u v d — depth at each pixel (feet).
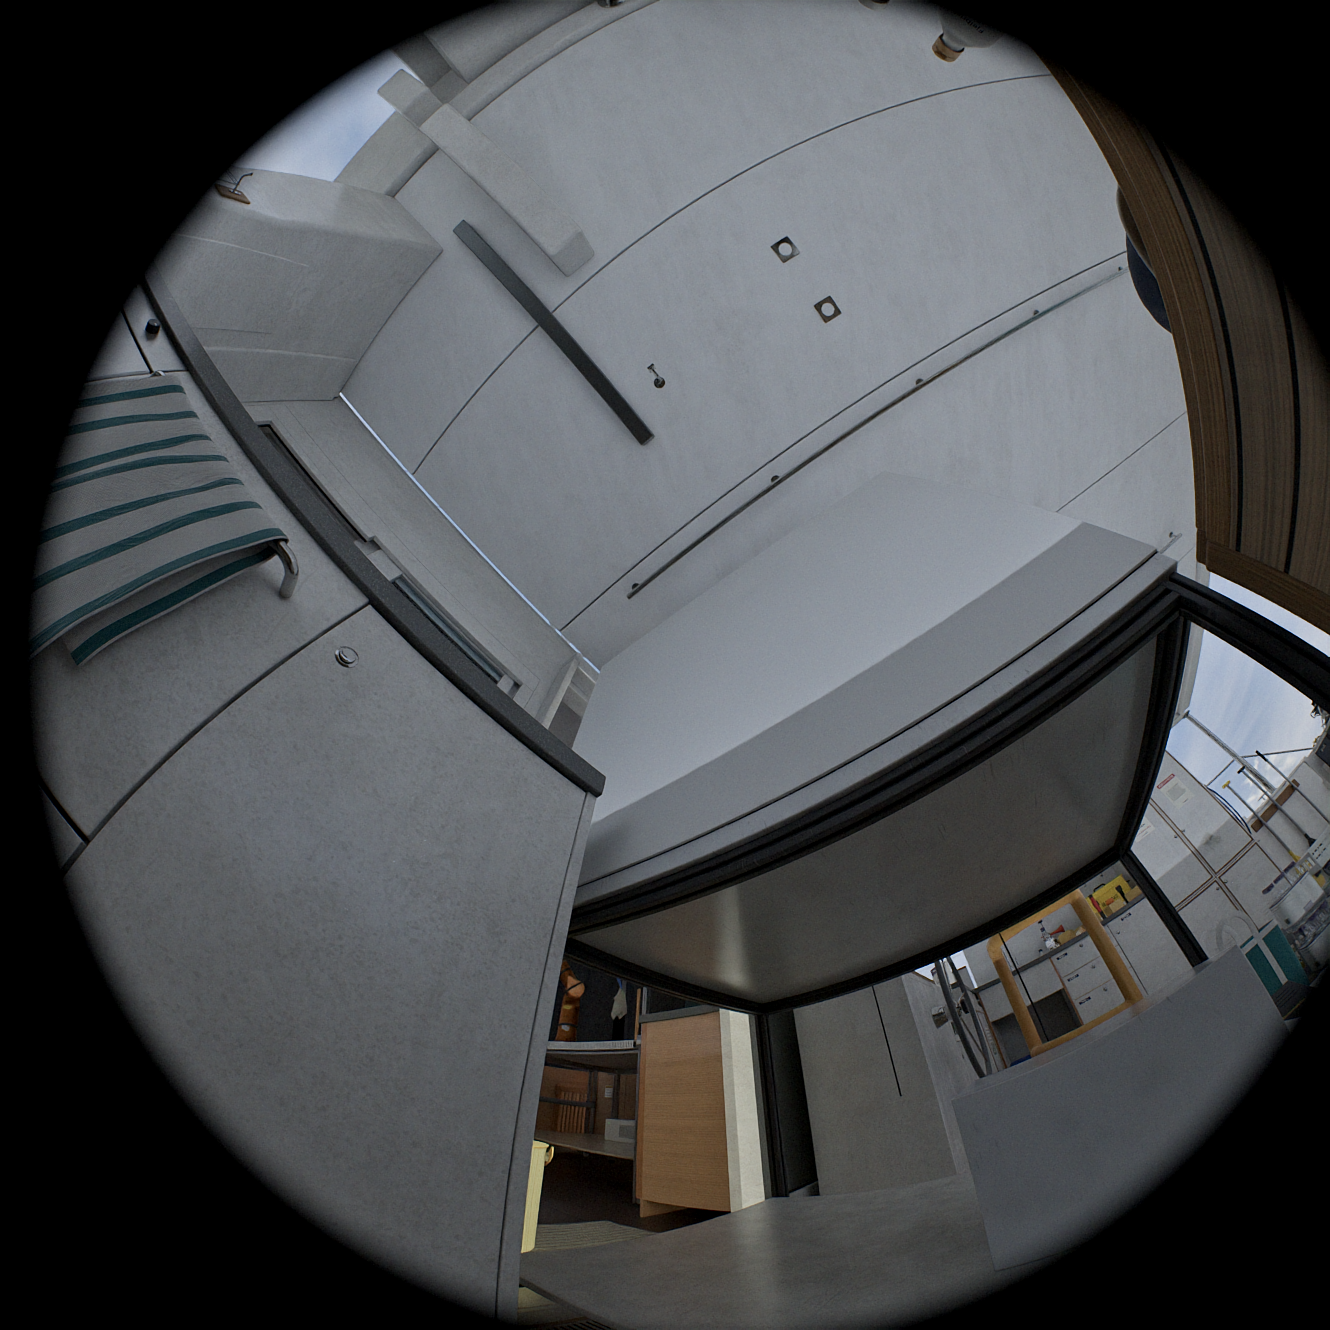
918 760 1.349
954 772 1.282
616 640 5.934
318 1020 0.482
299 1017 0.449
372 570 1.324
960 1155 2.025
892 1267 0.458
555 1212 2.159
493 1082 0.707
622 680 3.844
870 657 1.854
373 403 3.822
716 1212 2.579
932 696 1.448
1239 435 0.417
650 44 1.605
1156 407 3.882
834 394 4.276
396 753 1.117
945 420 4.397
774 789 1.642
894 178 2.711
